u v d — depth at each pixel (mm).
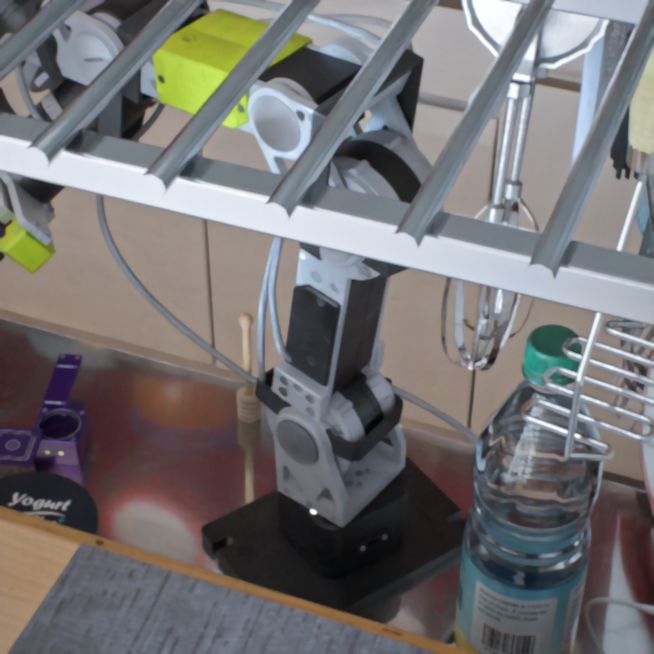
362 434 1017
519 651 957
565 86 1836
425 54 1929
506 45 279
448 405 2315
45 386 1259
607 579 1099
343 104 262
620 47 777
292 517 1092
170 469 1185
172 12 289
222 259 2298
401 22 285
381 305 988
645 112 567
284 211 240
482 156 1997
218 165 257
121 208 2310
